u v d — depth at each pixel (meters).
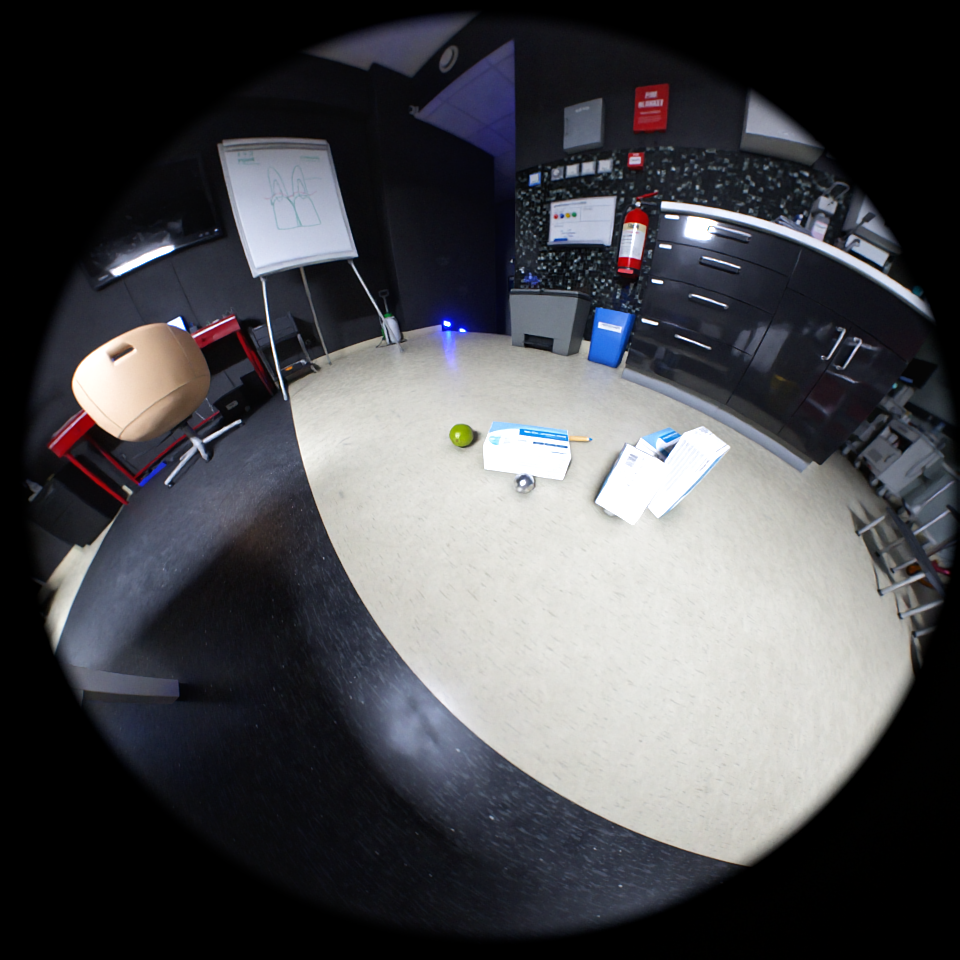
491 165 1.029
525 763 0.112
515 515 0.368
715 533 0.301
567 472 0.442
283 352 1.249
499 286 3.503
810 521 0.253
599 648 0.206
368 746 0.114
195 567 0.223
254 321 0.900
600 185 0.473
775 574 0.202
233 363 0.923
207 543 0.275
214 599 0.193
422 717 0.152
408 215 1.093
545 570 0.294
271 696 0.123
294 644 0.188
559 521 0.356
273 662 0.159
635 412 0.660
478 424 0.585
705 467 0.230
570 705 0.159
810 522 0.250
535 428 0.443
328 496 0.403
